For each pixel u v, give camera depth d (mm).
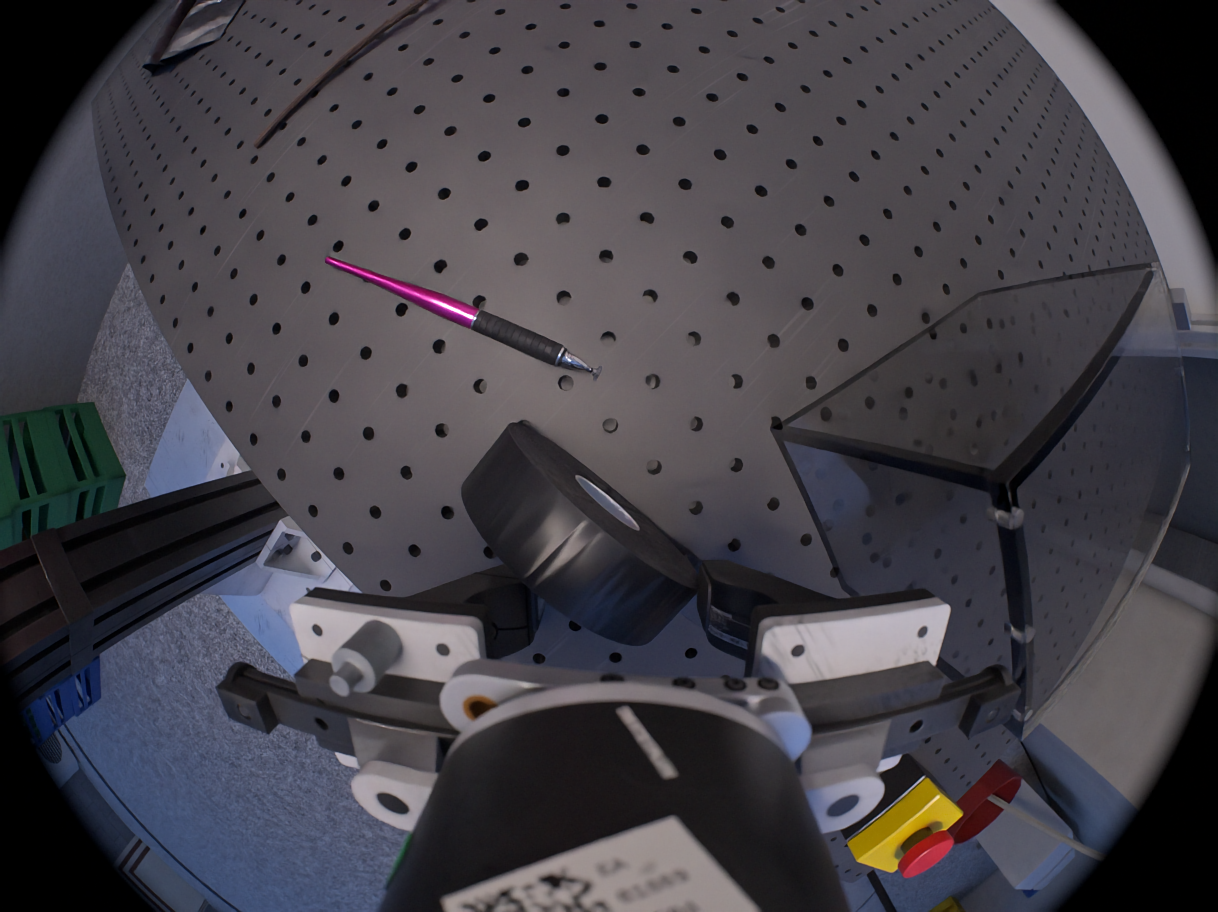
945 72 179
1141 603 578
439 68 178
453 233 191
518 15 174
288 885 1126
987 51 172
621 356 200
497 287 195
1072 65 128
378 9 167
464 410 201
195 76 159
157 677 968
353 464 203
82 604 121
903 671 77
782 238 195
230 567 315
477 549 209
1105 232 192
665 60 181
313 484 203
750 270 197
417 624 81
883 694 72
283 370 196
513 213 191
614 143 188
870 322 201
